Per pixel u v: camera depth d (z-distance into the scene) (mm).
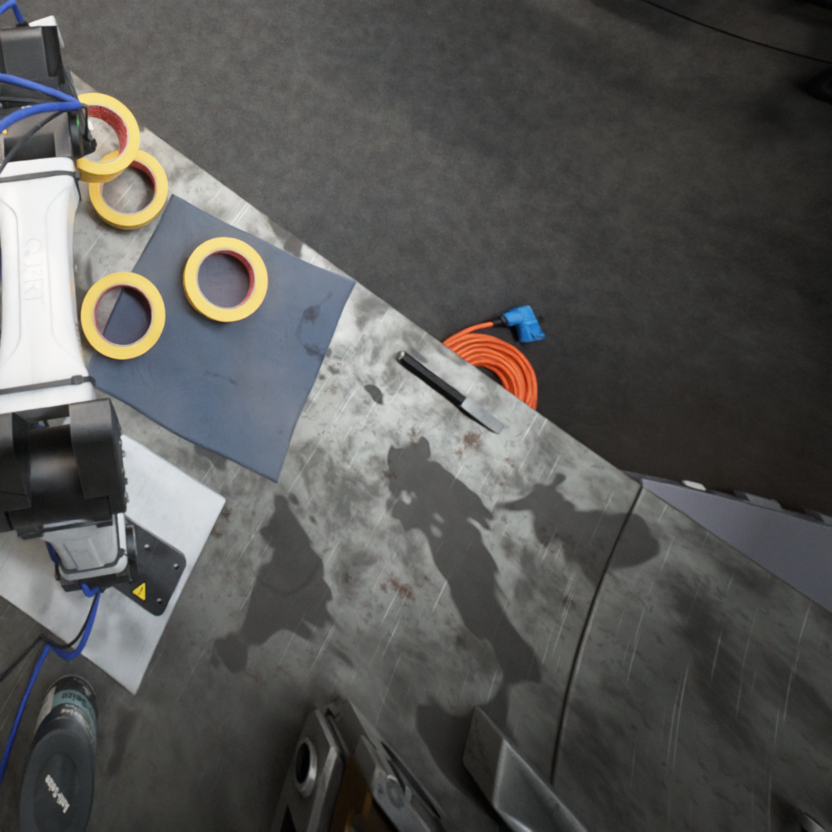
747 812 746
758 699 764
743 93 1884
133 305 831
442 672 746
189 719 727
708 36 1925
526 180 1811
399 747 731
